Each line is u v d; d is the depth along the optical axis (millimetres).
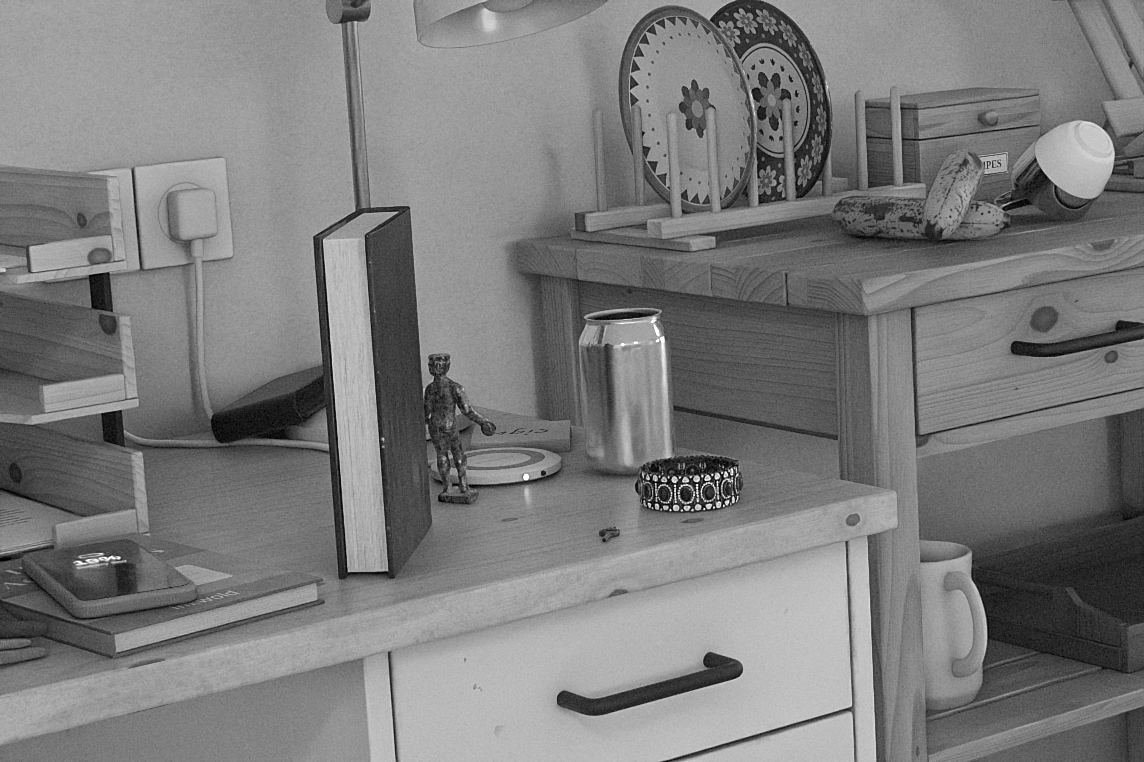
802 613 1825
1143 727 2878
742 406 2187
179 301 2197
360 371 1655
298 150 2247
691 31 2286
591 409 1930
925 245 2173
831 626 1842
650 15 2310
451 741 1665
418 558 1719
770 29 2335
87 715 1490
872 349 2035
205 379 2197
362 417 1660
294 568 1712
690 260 2168
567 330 2356
